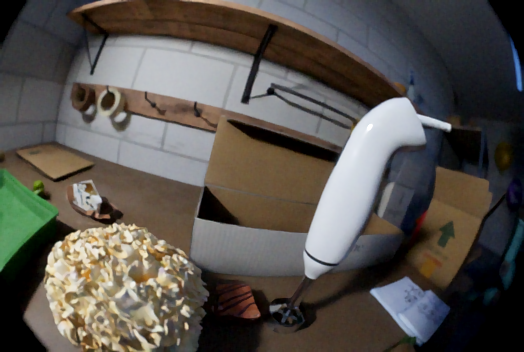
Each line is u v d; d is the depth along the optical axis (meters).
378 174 0.131
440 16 0.438
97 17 0.296
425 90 0.838
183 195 0.534
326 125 0.724
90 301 0.056
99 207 0.259
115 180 0.443
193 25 0.446
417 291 0.219
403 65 0.759
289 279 0.287
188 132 0.626
